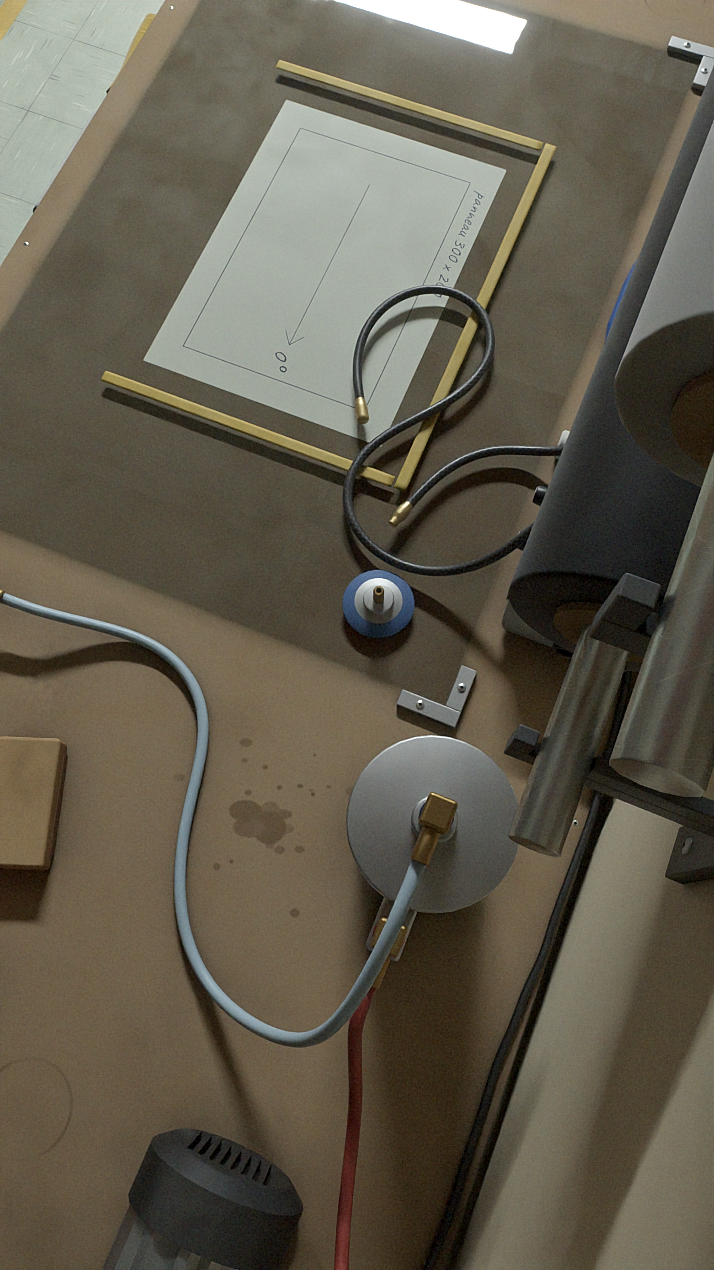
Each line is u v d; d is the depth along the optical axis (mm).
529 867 811
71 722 855
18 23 2301
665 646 247
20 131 2202
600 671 437
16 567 902
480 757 676
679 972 488
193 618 884
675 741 235
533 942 793
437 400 941
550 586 438
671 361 267
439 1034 772
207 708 857
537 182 1019
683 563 258
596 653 441
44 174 2164
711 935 463
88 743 849
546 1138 620
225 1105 759
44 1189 743
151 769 841
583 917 765
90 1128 755
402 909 601
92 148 1052
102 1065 769
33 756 820
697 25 1093
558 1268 499
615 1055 541
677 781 239
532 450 910
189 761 843
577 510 434
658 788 252
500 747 843
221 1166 642
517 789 832
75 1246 731
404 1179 741
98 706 859
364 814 664
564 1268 490
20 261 1008
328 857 816
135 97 1073
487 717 852
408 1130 752
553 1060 681
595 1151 512
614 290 987
